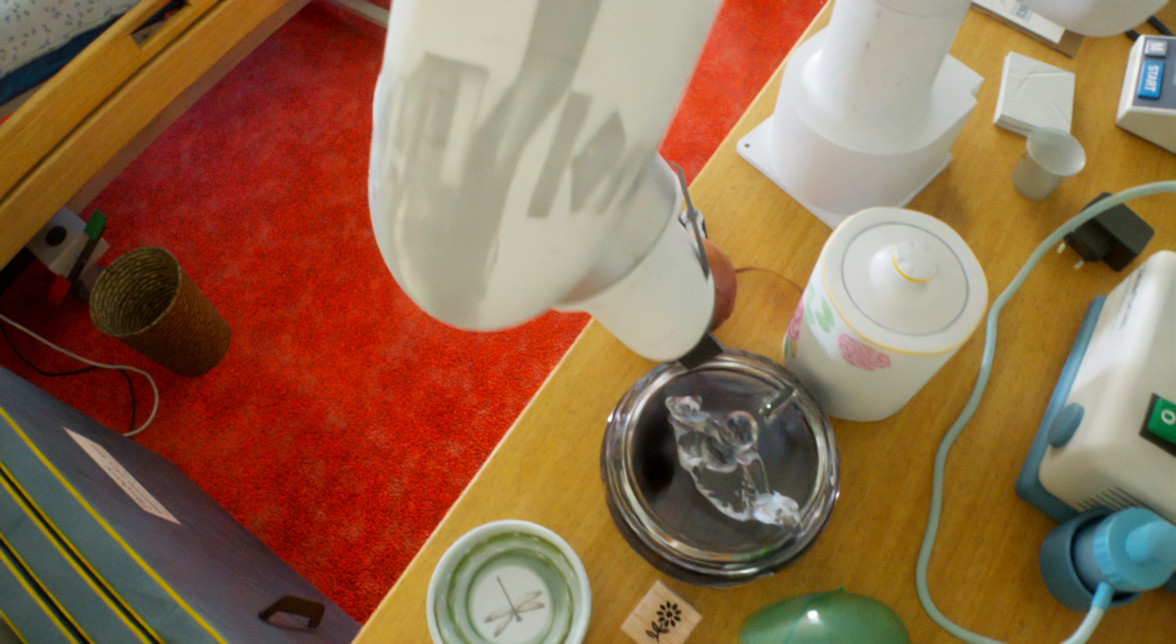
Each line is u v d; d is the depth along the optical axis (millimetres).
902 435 461
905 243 376
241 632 695
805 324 429
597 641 412
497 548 427
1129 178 550
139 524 777
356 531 1294
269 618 824
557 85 162
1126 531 341
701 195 551
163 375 1446
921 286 378
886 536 433
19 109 1079
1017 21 628
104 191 1677
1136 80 565
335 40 1874
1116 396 370
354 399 1411
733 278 455
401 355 1451
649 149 185
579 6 149
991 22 633
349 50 1854
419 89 165
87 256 1356
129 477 947
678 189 281
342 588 1249
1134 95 557
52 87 1102
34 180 1152
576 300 278
